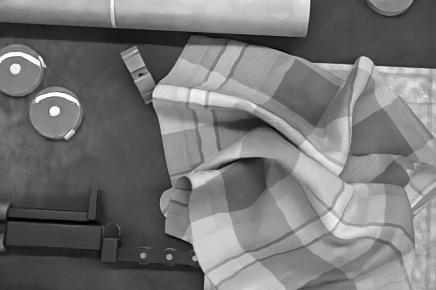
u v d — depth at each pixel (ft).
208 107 2.263
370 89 2.321
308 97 2.373
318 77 2.383
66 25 2.435
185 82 2.330
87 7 2.288
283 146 2.150
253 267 2.192
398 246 2.170
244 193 2.231
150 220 2.343
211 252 2.249
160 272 2.319
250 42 2.425
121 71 2.412
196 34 2.429
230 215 2.265
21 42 2.427
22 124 2.388
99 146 2.377
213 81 2.361
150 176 2.363
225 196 2.224
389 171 2.293
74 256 2.327
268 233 2.313
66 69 2.413
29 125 2.387
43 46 2.425
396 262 2.251
